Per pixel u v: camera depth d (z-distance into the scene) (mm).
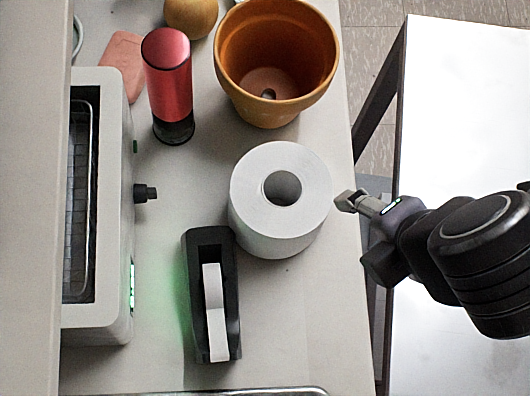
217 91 914
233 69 876
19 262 327
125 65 887
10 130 347
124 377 794
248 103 786
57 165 343
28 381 310
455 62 1049
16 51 361
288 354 814
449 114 1021
